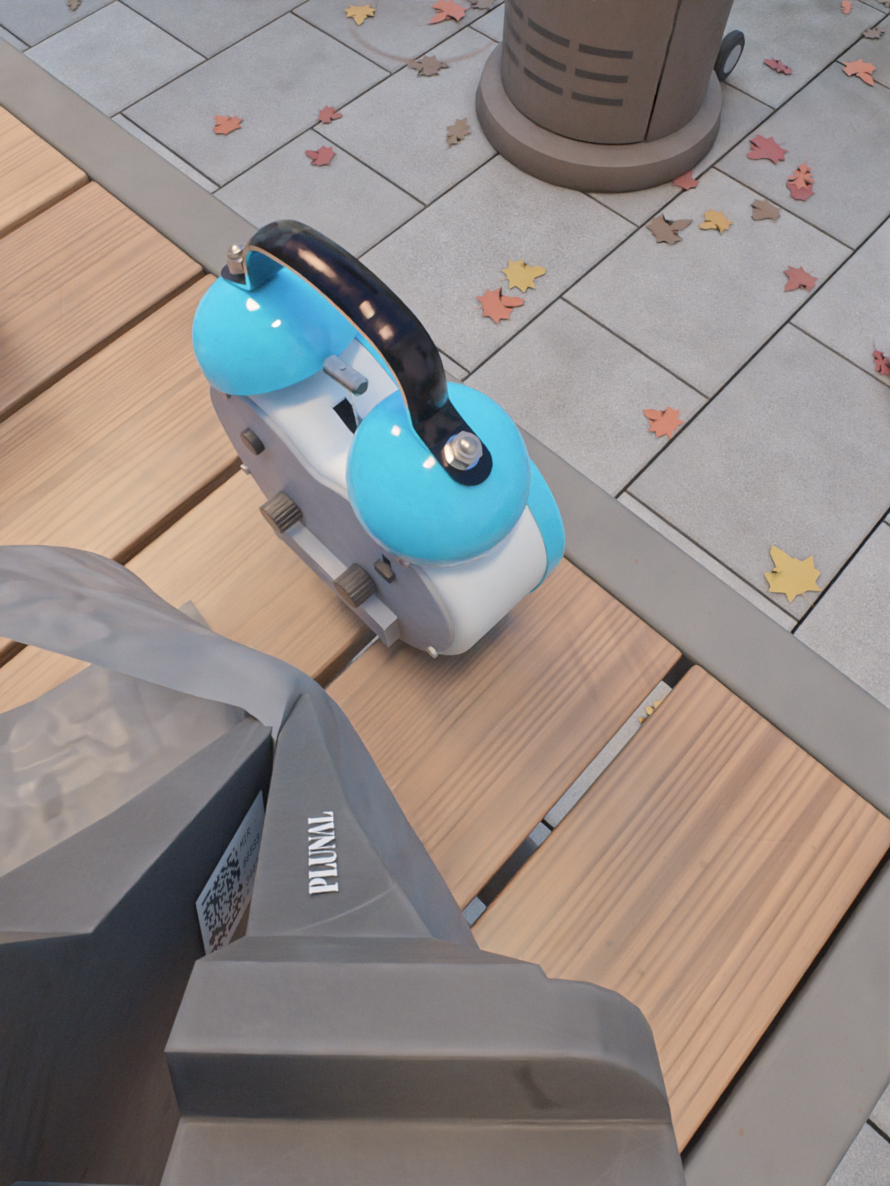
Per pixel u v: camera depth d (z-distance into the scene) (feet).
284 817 0.288
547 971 0.808
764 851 0.856
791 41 5.239
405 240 4.462
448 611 0.669
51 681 0.932
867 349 4.160
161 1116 0.274
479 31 5.280
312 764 0.328
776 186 4.659
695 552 3.667
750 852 0.856
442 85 5.024
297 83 5.028
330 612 0.969
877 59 5.159
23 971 0.197
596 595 0.981
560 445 3.903
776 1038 0.786
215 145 4.786
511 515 0.594
